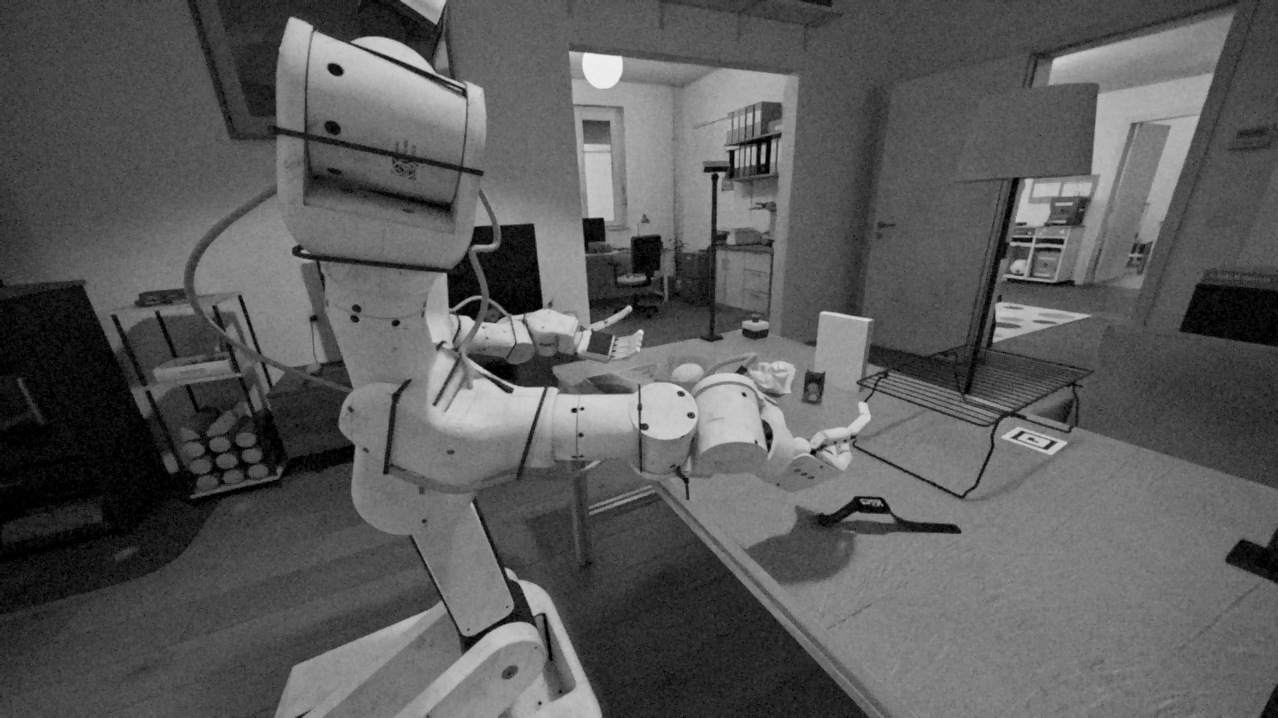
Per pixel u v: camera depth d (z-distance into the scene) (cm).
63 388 169.9
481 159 36.6
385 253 36.1
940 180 322.7
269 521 193.4
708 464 49.4
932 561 58.2
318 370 227.9
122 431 195.4
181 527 191.0
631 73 552.2
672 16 276.2
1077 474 74.8
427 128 33.8
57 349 170.5
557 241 286.0
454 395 49.2
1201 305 198.2
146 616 148.1
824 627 49.8
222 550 177.1
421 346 44.1
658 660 126.8
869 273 379.0
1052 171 135.6
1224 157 216.5
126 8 182.6
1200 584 53.1
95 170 191.9
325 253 34.4
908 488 73.1
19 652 137.0
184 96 196.9
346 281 36.5
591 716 79.0
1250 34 203.9
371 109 31.8
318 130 31.2
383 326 39.9
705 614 140.5
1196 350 116.3
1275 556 53.7
